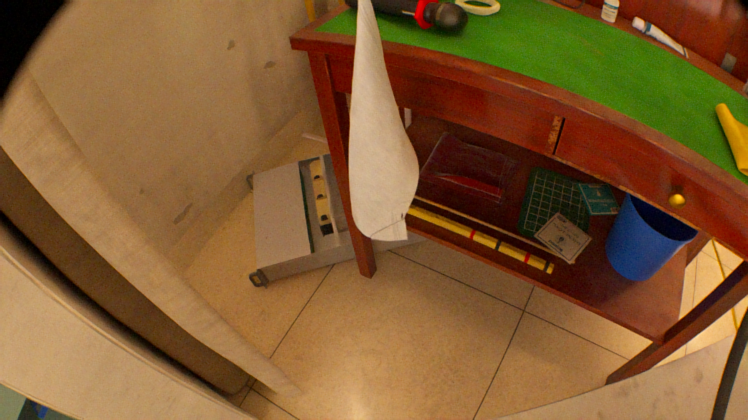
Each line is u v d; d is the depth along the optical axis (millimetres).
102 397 459
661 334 770
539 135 540
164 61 834
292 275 1289
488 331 1171
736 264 1238
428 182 992
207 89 1041
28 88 191
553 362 1114
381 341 1171
